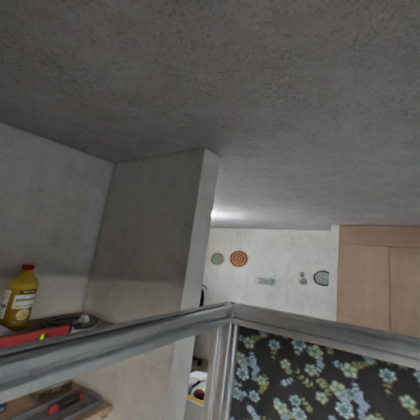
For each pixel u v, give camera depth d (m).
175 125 0.832
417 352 0.282
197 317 0.329
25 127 0.940
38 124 0.906
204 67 0.558
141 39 0.497
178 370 0.862
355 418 0.318
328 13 0.417
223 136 0.884
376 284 2.470
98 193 1.205
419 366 0.278
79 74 0.616
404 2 0.392
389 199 1.549
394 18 0.418
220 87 0.621
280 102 0.662
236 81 0.595
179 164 1.043
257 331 0.401
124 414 0.885
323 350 0.351
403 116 0.682
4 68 0.620
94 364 0.217
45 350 0.191
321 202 1.778
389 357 0.292
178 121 0.804
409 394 0.299
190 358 0.911
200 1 0.413
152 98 0.690
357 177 1.196
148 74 0.595
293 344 0.372
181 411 0.872
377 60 0.503
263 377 0.381
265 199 1.826
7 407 0.869
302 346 0.365
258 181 1.393
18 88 0.697
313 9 0.412
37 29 0.497
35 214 0.995
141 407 0.858
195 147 0.999
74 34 0.500
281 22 0.438
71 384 0.991
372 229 2.599
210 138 0.908
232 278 3.909
